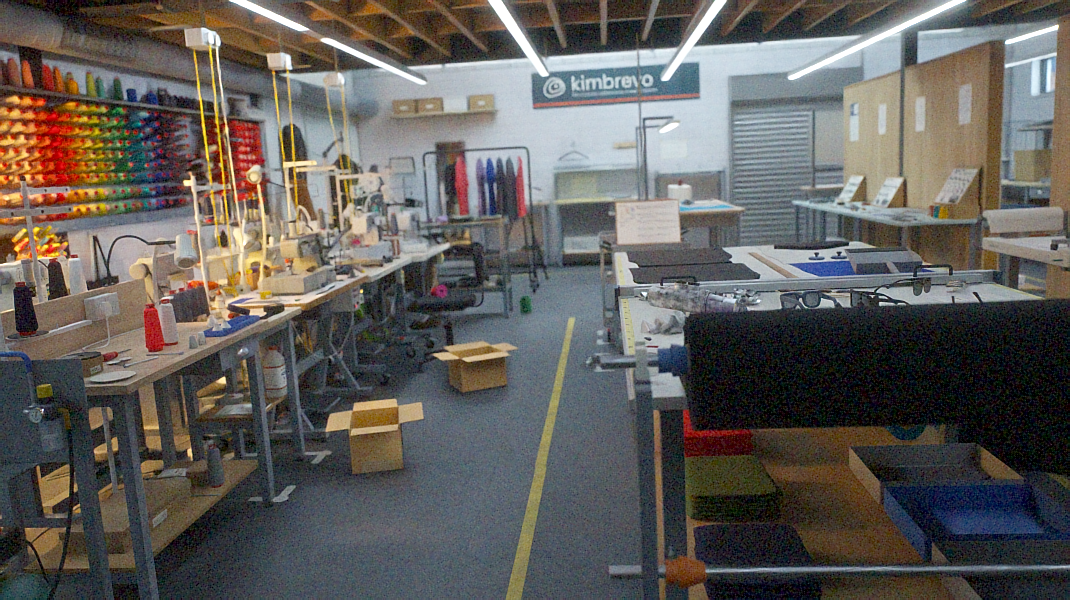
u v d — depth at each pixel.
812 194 9.667
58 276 3.014
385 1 5.450
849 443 3.115
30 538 3.241
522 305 7.686
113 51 5.229
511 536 3.019
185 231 6.706
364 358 6.135
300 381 5.540
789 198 10.995
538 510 3.235
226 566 2.908
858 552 2.267
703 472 2.677
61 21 4.732
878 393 1.387
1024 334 1.340
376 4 5.294
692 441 2.986
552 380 5.196
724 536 2.258
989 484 2.517
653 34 7.687
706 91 10.918
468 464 3.787
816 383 1.382
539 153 11.246
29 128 4.709
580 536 2.987
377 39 6.637
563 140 11.188
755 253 3.977
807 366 1.372
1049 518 2.368
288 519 3.284
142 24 5.845
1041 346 1.334
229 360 3.069
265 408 3.556
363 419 4.020
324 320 4.947
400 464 3.778
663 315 2.308
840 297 2.676
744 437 2.995
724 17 7.291
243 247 4.354
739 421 1.464
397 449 3.765
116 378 2.415
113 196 5.501
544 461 3.769
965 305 1.396
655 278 3.292
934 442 3.075
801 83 10.602
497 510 3.257
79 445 2.185
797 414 1.438
